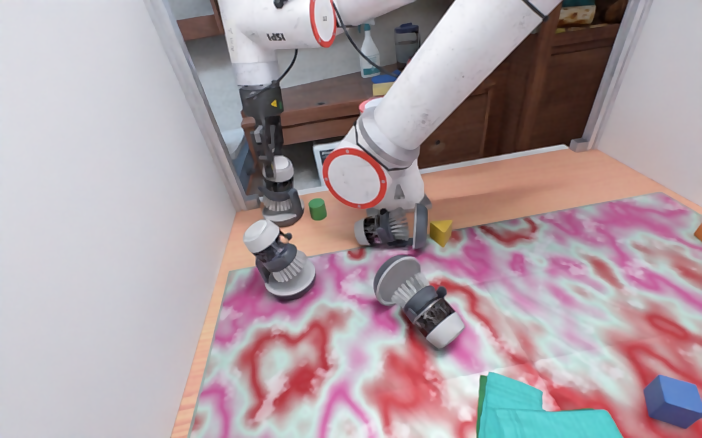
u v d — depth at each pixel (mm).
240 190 762
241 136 1439
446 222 604
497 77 1481
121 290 359
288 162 655
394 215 582
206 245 594
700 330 427
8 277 245
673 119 638
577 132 1602
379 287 469
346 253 627
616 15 1398
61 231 297
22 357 244
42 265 273
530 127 1430
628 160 751
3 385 229
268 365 459
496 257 573
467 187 763
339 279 574
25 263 259
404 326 483
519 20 334
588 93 1482
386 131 464
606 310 466
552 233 605
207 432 397
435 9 1787
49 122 305
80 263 312
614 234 585
